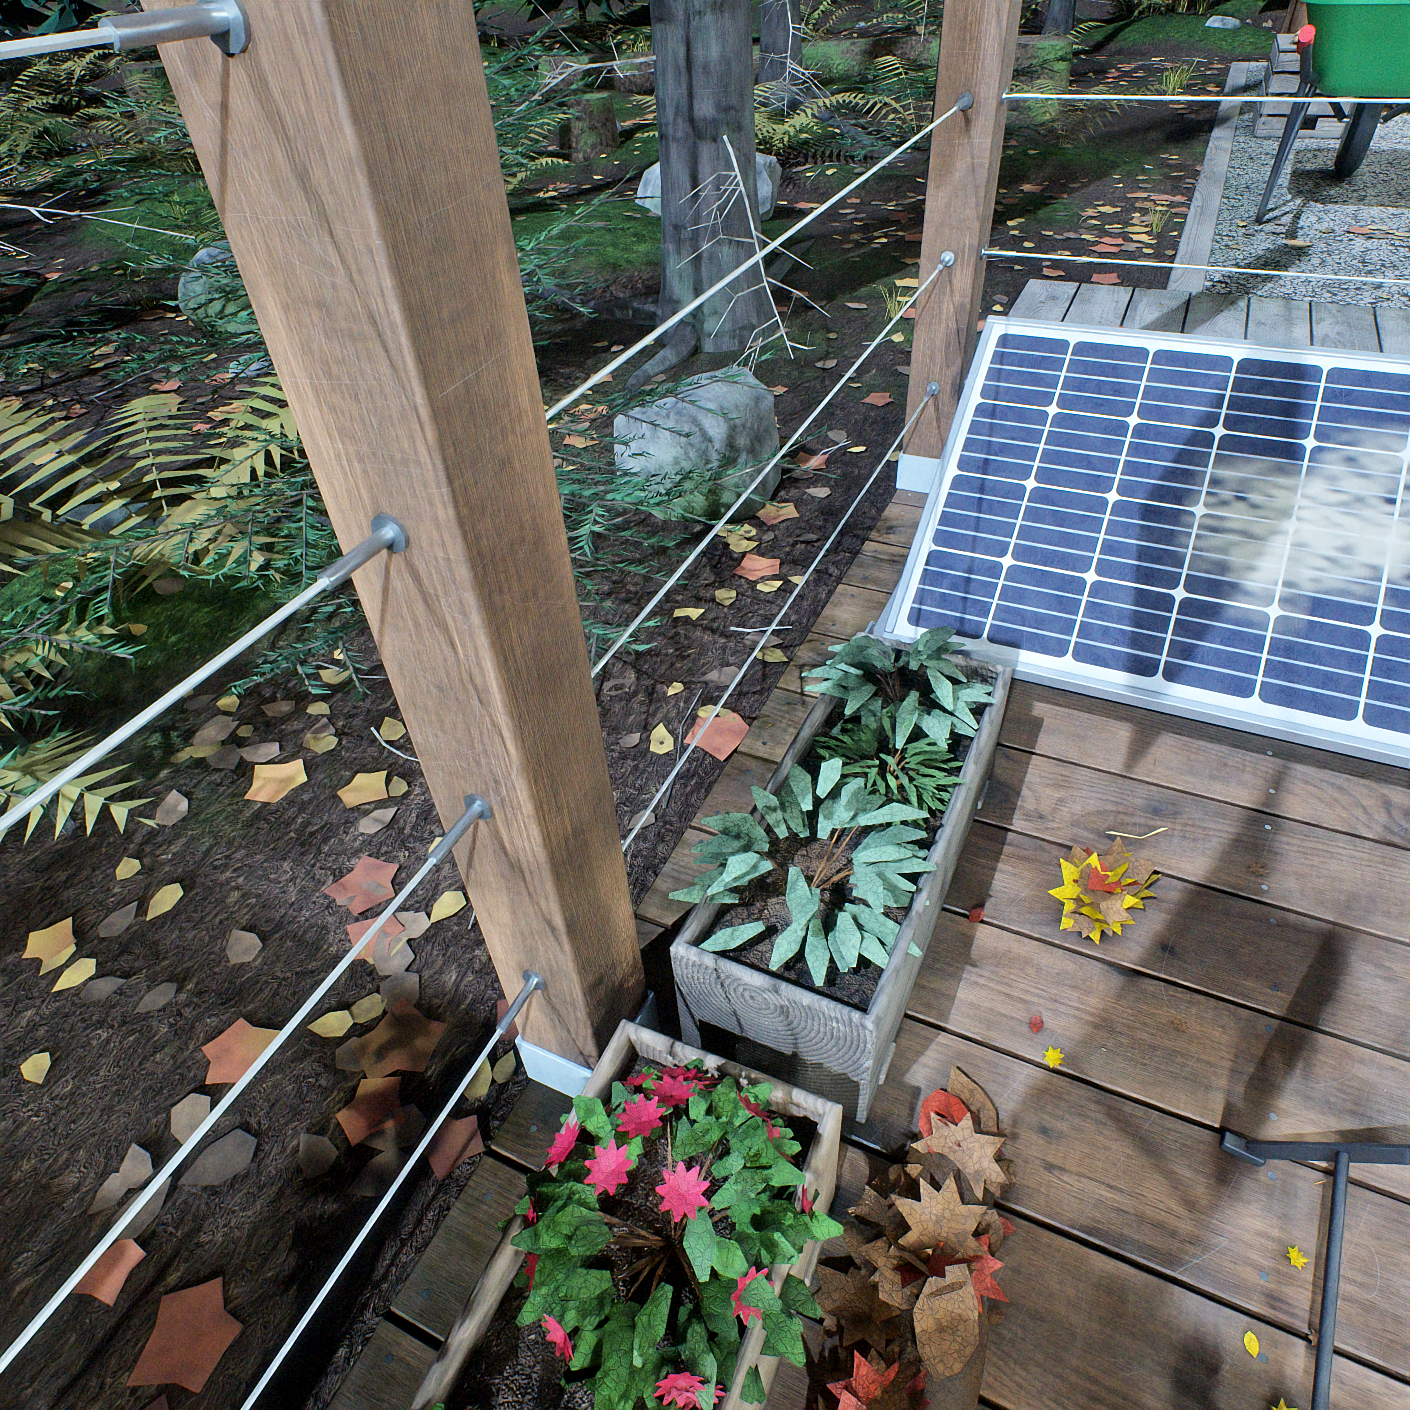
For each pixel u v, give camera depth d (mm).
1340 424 1170
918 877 883
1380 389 1172
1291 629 1099
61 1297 404
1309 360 1210
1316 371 1203
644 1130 563
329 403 437
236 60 344
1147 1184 797
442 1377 578
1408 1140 814
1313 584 1111
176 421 1565
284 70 338
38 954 1040
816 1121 703
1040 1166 813
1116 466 1229
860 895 841
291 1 321
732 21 1943
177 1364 737
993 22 1244
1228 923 989
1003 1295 728
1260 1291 734
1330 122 3650
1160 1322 722
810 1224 629
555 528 534
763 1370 622
